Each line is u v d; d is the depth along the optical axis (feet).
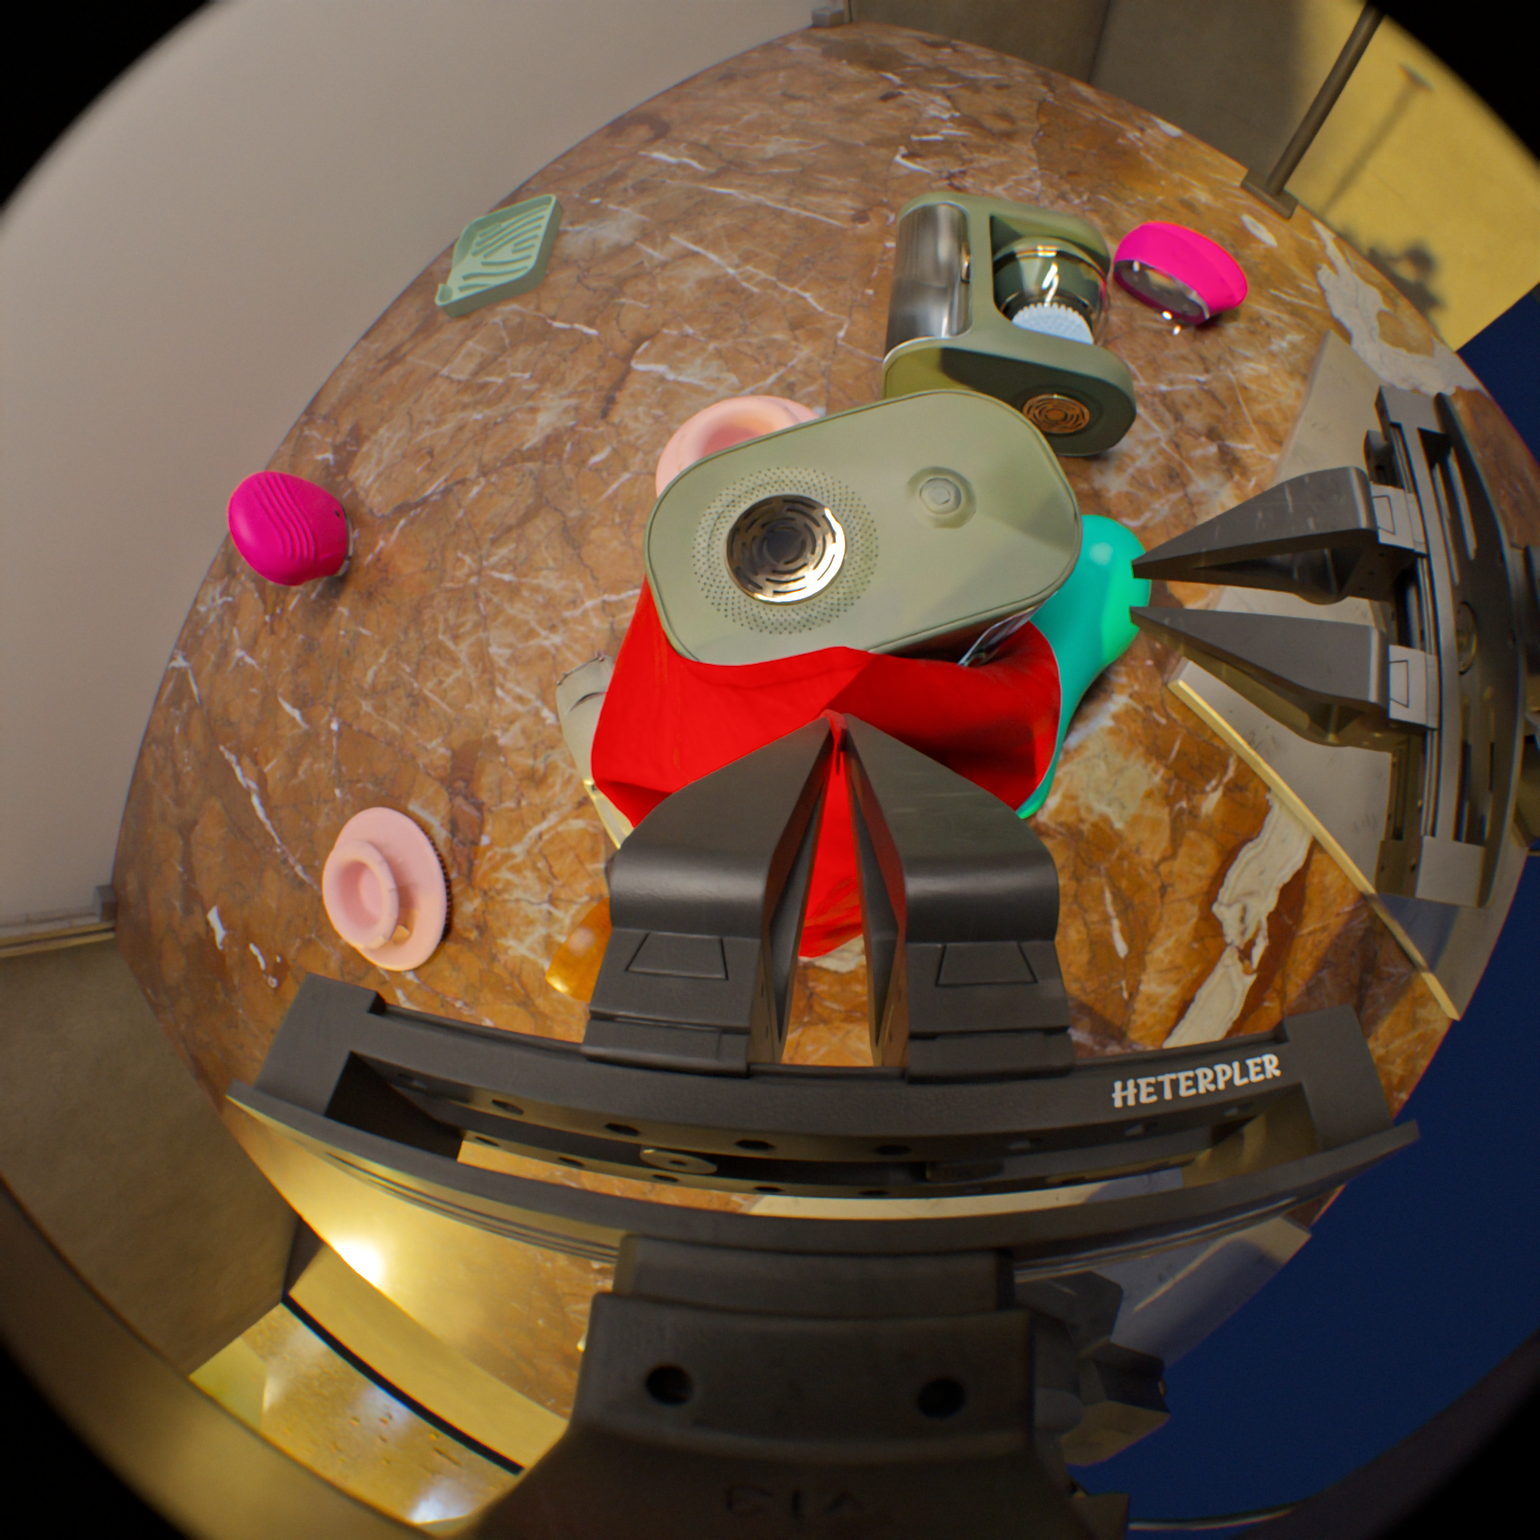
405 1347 4.214
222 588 1.171
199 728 1.168
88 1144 1.245
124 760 1.158
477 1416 4.123
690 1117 0.190
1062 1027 0.205
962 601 0.537
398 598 1.093
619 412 1.052
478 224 1.070
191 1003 1.171
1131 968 0.943
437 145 0.792
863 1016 0.988
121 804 1.200
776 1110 0.192
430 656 1.080
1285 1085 0.170
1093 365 0.715
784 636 0.552
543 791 1.048
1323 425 0.853
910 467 0.543
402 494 1.102
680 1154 0.215
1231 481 0.931
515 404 1.078
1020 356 0.726
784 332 1.024
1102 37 2.177
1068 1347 0.758
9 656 0.592
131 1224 1.547
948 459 0.540
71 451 0.534
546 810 1.047
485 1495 4.193
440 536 1.086
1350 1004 0.189
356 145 0.614
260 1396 4.954
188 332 0.653
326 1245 4.307
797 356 1.020
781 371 1.022
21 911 0.806
